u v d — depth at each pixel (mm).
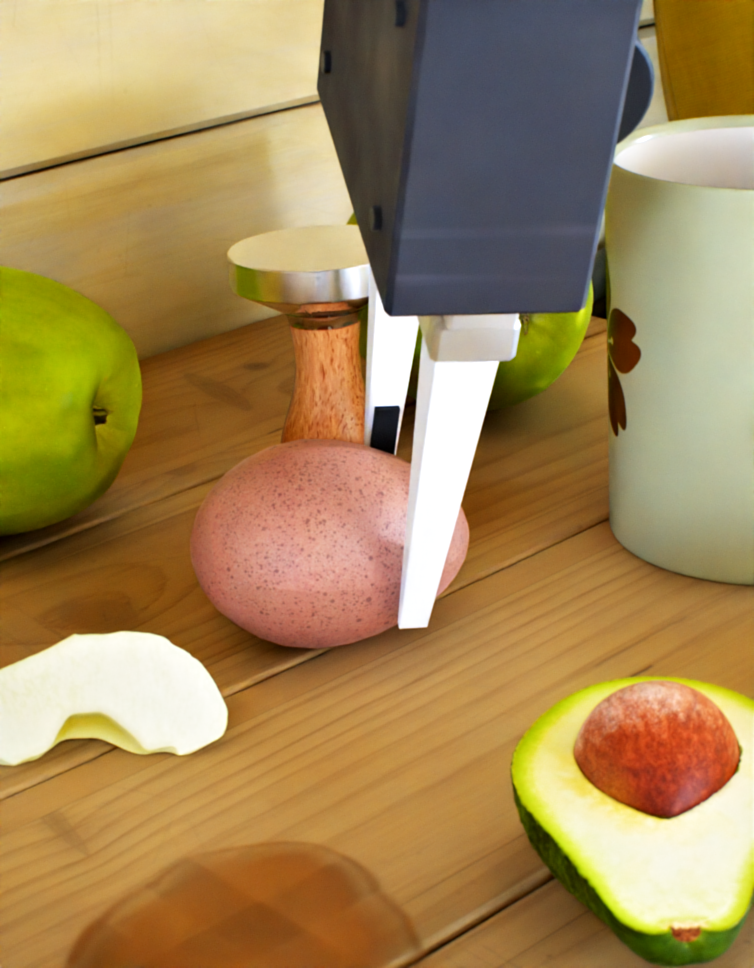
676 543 588
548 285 444
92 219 777
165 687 513
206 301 827
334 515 529
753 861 394
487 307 446
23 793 498
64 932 440
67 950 434
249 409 745
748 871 391
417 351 683
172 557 626
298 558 528
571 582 592
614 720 429
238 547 532
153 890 454
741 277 546
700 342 559
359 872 457
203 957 427
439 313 445
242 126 819
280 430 723
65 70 751
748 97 772
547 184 426
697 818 411
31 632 582
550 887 446
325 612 534
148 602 597
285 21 817
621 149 598
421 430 490
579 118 416
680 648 549
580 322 691
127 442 644
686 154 621
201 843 472
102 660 514
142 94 778
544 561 607
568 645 555
